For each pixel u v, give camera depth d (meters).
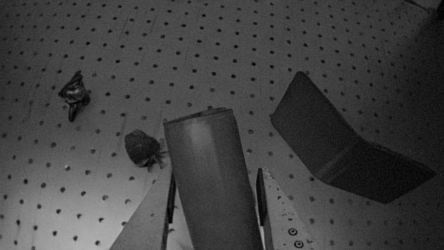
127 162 0.374
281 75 0.459
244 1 0.516
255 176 0.389
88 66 0.423
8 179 0.338
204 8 0.497
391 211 0.391
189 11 0.490
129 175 0.368
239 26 0.489
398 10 0.582
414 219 0.390
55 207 0.336
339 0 0.557
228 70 0.450
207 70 0.445
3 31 0.432
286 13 0.518
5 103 0.380
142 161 0.356
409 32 0.556
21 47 0.422
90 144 0.376
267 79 0.453
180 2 0.496
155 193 0.173
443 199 0.409
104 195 0.354
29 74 0.405
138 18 0.471
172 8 0.488
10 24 0.439
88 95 0.395
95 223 0.337
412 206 0.398
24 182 0.344
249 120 0.421
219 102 0.426
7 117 0.373
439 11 0.584
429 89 0.498
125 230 0.151
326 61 0.484
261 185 0.185
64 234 0.325
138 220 0.157
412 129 0.454
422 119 0.466
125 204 0.352
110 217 0.343
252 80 0.457
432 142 0.450
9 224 0.315
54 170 0.355
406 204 0.398
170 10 0.487
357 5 0.561
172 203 0.176
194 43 0.463
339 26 0.524
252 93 0.439
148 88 0.421
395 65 0.507
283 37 0.492
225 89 0.436
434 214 0.396
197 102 0.422
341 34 0.516
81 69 0.420
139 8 0.480
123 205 0.351
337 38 0.510
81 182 0.355
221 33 0.478
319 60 0.483
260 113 0.427
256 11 0.511
